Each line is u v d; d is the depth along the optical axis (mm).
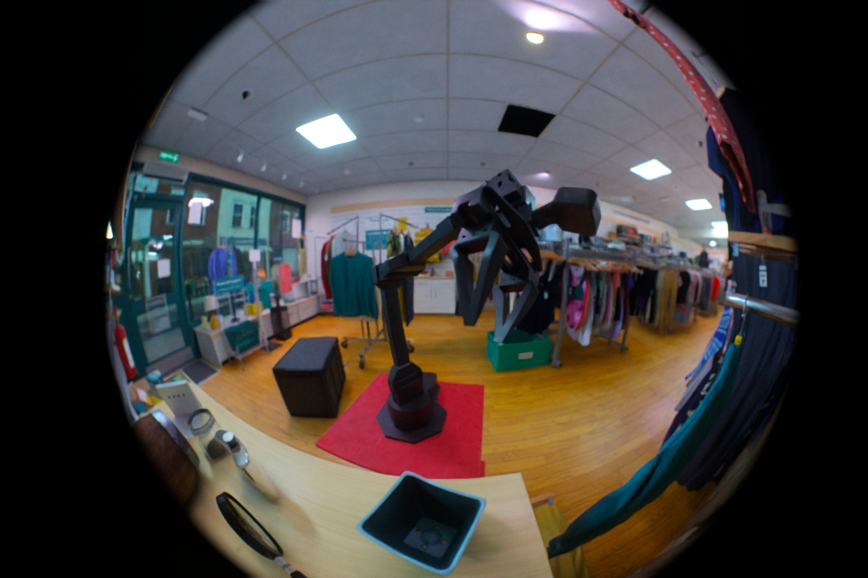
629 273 1556
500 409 1302
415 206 3811
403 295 2096
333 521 99
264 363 1540
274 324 2186
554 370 1770
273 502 82
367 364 1924
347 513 119
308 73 654
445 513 131
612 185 2831
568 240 1620
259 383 1193
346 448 365
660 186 2055
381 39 558
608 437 808
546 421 1111
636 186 2495
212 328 1178
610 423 920
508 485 183
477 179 3707
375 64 814
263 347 1876
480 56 809
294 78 631
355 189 3716
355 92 1105
